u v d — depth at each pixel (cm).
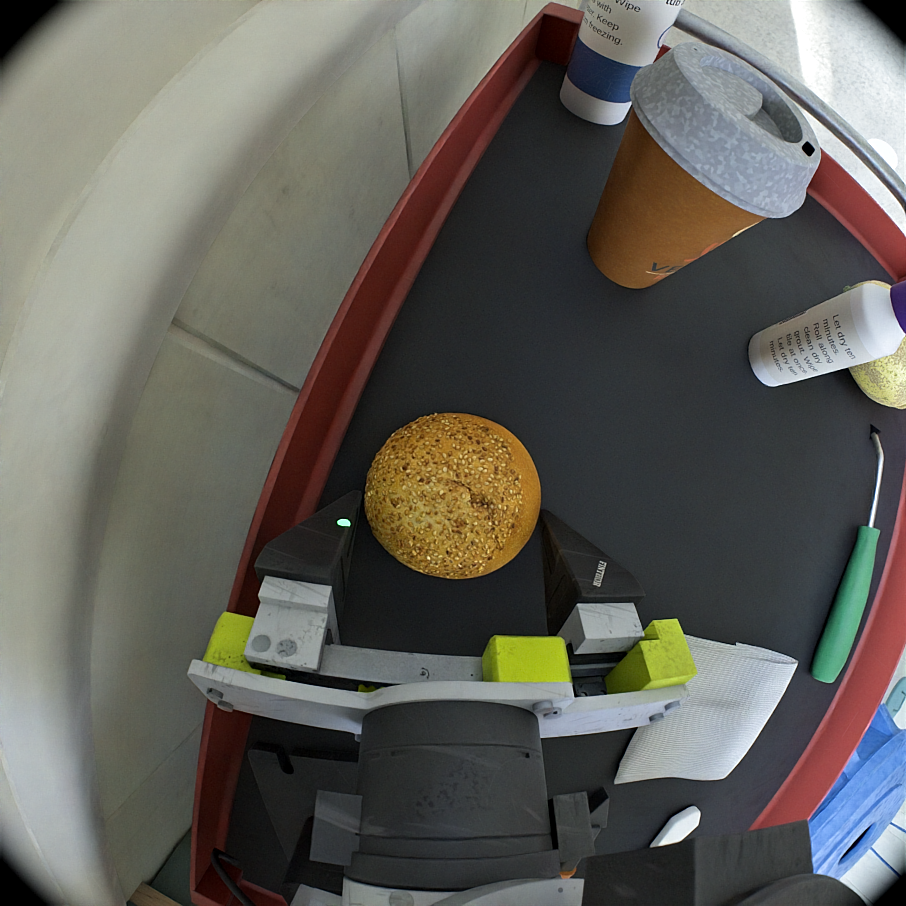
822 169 17.7
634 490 18.9
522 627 18.5
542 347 19.0
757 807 18.5
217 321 14.9
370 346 18.7
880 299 9.7
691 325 19.3
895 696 78.0
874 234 19.0
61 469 7.7
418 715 8.7
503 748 8.1
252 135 9.3
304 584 11.6
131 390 10.7
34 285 5.8
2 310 5.1
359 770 8.4
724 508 19.1
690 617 18.8
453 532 15.0
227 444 19.9
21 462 6.6
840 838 27.9
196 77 6.5
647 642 11.4
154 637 16.8
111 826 11.4
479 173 19.2
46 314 6.3
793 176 7.4
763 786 18.6
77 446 8.1
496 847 5.9
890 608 17.8
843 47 20.5
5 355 5.7
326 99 13.1
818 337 13.6
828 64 26.4
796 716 18.9
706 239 12.3
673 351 19.2
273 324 19.8
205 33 5.8
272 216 15.0
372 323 18.1
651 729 18.0
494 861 5.5
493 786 7.2
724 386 19.3
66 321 6.8
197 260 11.4
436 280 18.9
